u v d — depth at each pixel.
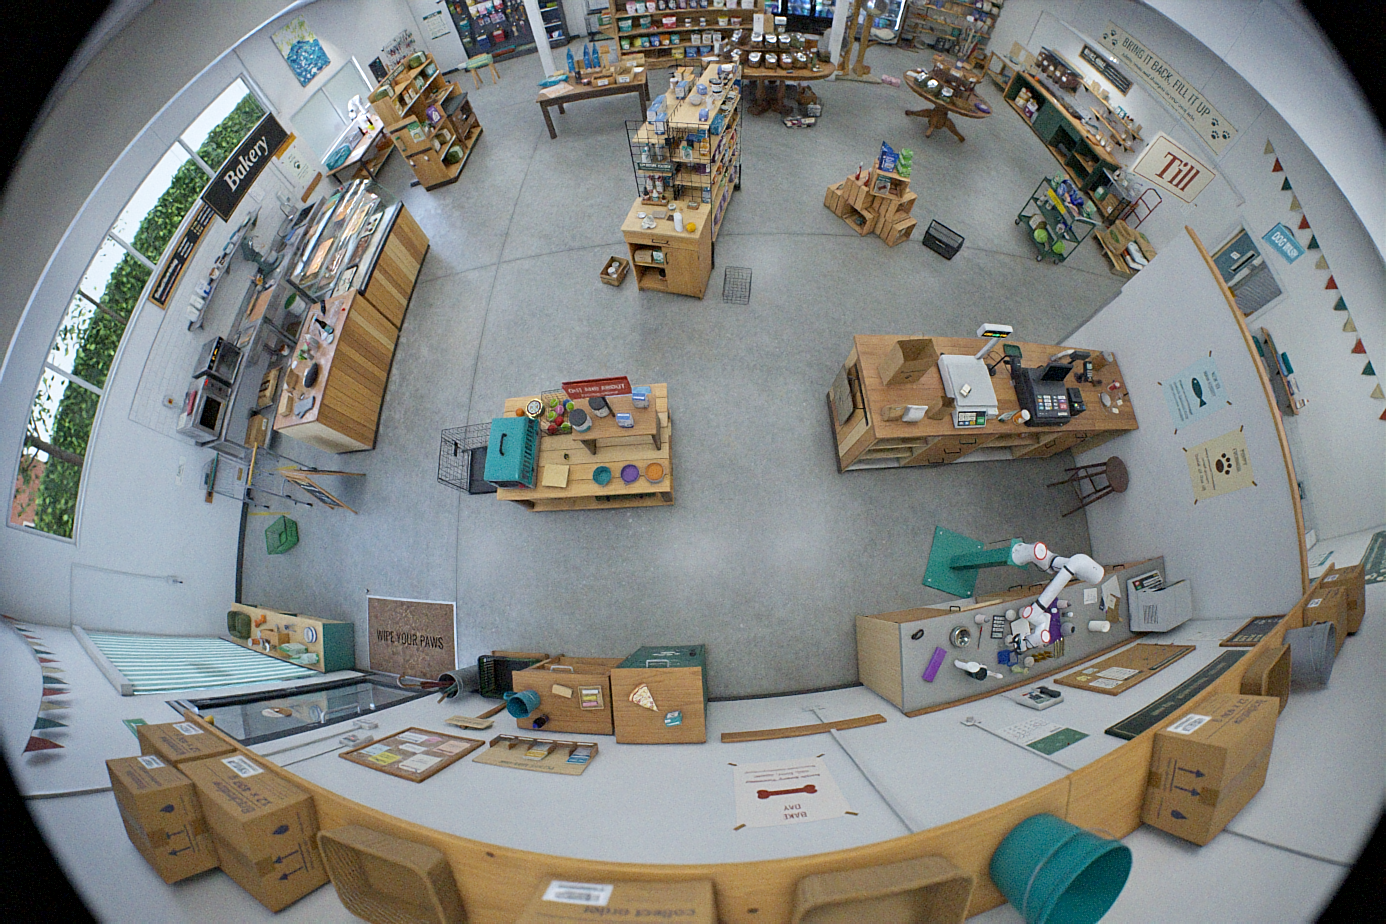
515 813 1.162
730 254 3.965
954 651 2.116
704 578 3.154
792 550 3.193
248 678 1.737
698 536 3.239
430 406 3.610
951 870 0.483
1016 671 1.992
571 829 1.104
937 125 4.644
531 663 2.838
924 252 3.984
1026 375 2.398
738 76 2.868
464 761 1.552
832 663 2.953
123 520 1.523
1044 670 2.034
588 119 4.855
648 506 3.309
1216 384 1.580
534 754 1.711
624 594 3.132
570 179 4.418
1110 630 2.057
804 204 4.174
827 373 3.582
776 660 2.975
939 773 1.271
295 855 0.431
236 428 3.219
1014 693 1.897
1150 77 2.245
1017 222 4.143
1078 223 4.298
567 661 2.886
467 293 3.967
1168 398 2.079
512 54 5.887
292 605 3.079
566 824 1.134
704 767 1.682
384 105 3.035
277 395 3.517
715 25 4.604
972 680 2.060
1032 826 0.522
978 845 0.555
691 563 3.186
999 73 5.491
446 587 3.153
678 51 5.066
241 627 2.448
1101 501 2.951
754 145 4.519
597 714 2.157
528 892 0.553
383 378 3.582
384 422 3.588
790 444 3.417
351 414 3.117
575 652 3.015
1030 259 4.016
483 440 3.495
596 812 1.243
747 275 3.885
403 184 4.748
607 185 4.344
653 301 3.823
